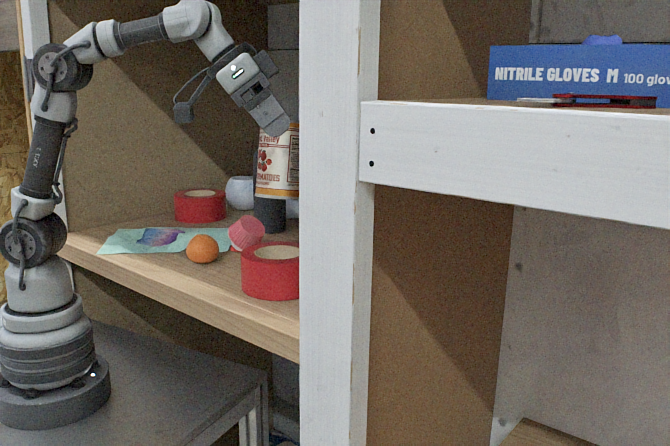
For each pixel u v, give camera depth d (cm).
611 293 111.0
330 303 69.5
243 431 102.2
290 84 156.0
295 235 123.6
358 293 67.6
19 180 265.1
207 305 86.8
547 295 119.7
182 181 144.3
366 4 59.5
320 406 74.2
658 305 105.7
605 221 109.3
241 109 155.3
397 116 58.7
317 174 67.0
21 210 79.1
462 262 105.5
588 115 46.6
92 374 90.2
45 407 82.0
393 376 92.6
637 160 44.8
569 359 119.0
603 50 65.1
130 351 107.8
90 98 121.8
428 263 95.2
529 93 71.4
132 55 127.6
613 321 111.7
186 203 131.5
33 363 82.0
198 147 146.4
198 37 76.4
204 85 78.6
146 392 93.8
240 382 97.7
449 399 111.9
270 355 181.9
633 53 63.2
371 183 65.8
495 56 73.2
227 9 145.7
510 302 125.6
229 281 95.2
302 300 72.6
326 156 65.6
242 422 101.8
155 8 129.9
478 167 53.9
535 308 122.0
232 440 174.8
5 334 82.7
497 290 121.5
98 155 125.6
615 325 111.6
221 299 87.3
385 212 82.4
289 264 86.0
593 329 114.6
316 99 65.0
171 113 138.3
